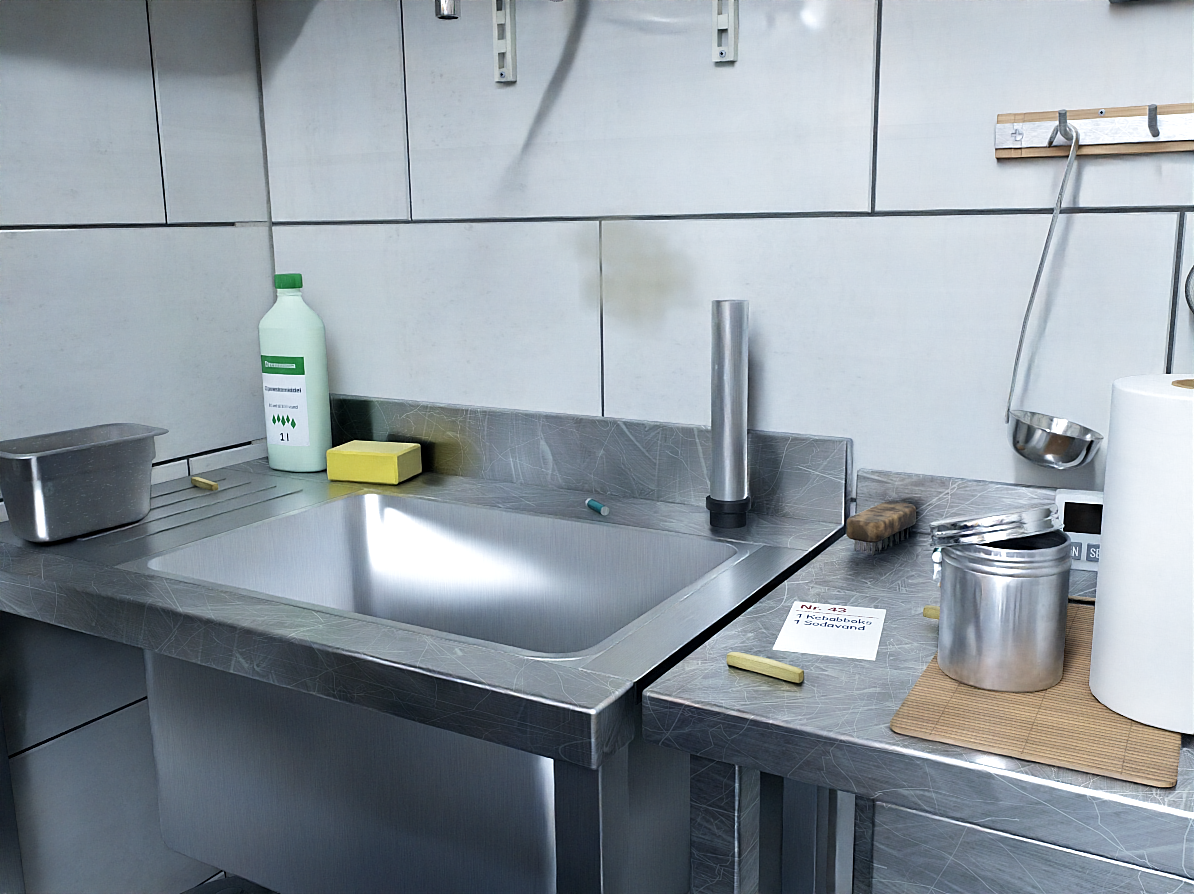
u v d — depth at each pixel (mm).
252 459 1566
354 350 1518
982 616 746
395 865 951
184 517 1251
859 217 1140
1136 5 981
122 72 1336
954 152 1080
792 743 720
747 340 1142
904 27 1083
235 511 1274
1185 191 988
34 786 1320
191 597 980
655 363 1287
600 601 1211
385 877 960
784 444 1198
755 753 736
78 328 1316
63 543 1155
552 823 858
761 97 1167
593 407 1340
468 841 902
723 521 1170
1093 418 1060
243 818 1044
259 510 1276
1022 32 1031
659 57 1217
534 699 766
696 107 1205
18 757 1300
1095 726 700
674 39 1204
